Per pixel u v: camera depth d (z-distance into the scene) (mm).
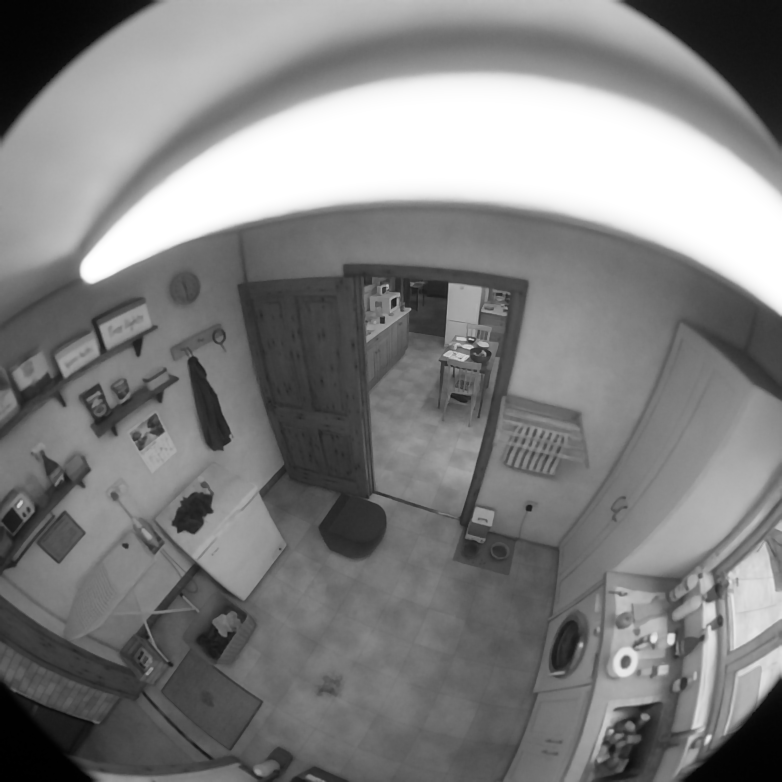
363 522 2032
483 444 1886
